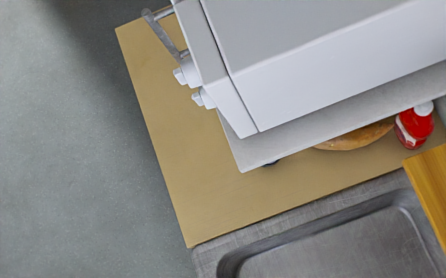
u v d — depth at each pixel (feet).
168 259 6.956
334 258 4.237
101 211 7.293
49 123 7.766
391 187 3.764
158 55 4.377
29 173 7.645
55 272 7.224
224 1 2.015
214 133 4.126
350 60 2.191
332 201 3.820
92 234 7.243
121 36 4.488
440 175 2.107
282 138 2.754
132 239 7.115
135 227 7.145
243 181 3.994
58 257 7.265
